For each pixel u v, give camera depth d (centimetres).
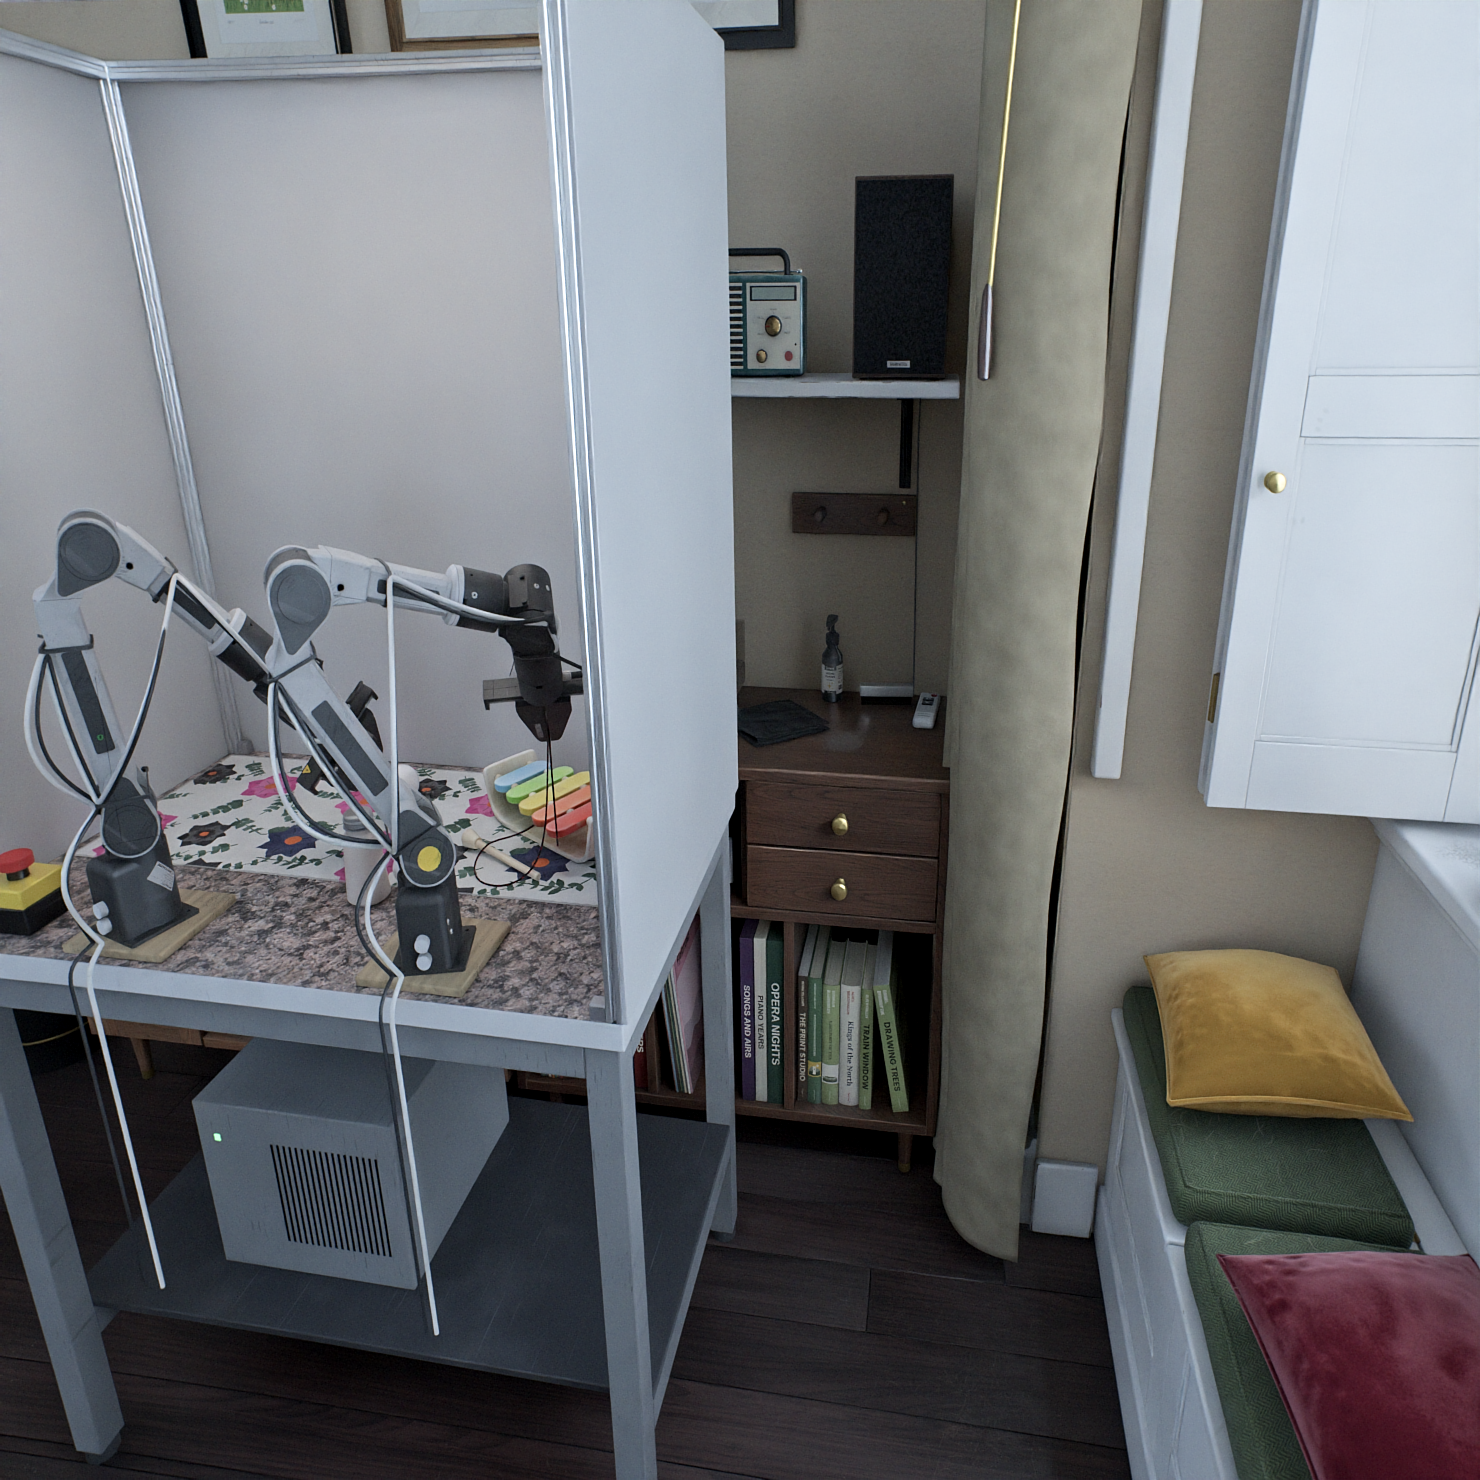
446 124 143.9
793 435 205.2
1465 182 121.3
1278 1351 103.7
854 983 194.1
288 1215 151.5
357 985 119.1
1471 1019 132.1
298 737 179.7
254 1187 150.9
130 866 124.2
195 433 165.3
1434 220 122.9
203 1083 230.9
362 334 155.4
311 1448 157.2
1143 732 161.2
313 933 129.1
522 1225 162.3
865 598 213.0
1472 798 142.4
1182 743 160.7
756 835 182.6
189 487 166.6
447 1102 159.1
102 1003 126.7
